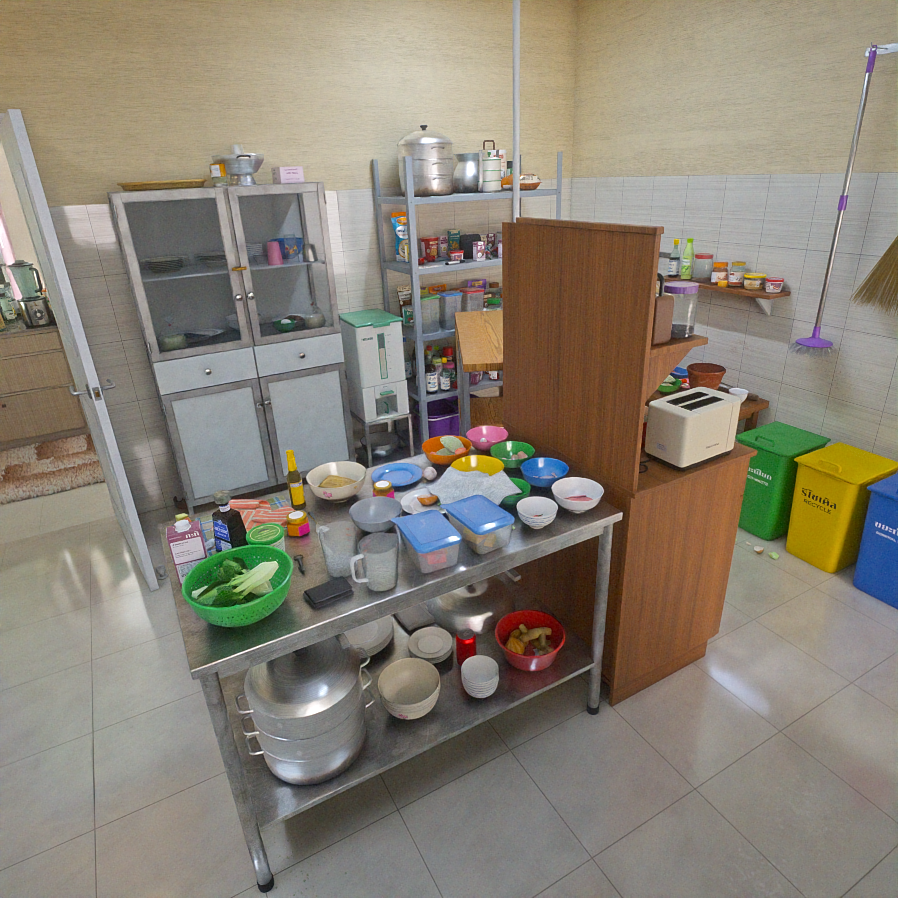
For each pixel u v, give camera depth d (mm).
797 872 1600
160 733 2093
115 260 3020
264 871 1582
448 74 3498
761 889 1567
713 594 2193
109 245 2986
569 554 2141
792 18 2677
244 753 1727
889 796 1779
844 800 1775
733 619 2499
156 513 3498
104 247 2979
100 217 2929
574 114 3971
